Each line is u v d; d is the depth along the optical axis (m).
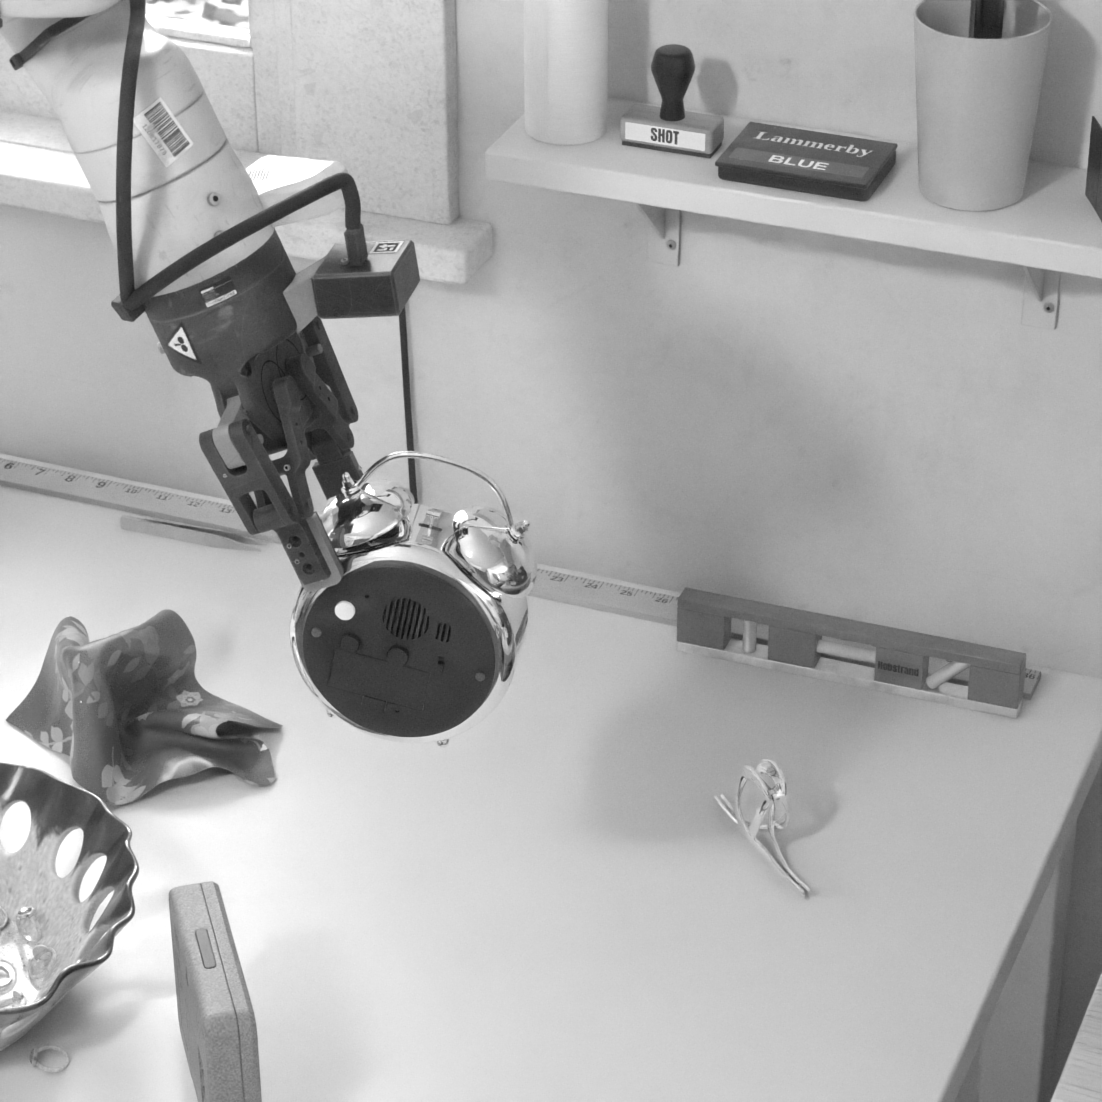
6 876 1.831
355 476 1.613
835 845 1.888
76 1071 1.715
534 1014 1.754
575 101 1.923
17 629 2.105
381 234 2.066
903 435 2.039
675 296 2.056
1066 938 2.178
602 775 1.953
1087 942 2.173
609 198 1.913
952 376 2.005
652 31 1.972
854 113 1.945
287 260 1.538
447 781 1.949
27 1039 1.739
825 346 2.031
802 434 2.068
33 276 2.253
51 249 2.235
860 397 2.038
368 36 2.030
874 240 1.857
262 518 1.528
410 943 1.810
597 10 1.902
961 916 1.827
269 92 2.160
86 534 2.212
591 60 1.914
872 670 2.040
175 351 1.530
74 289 2.244
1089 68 1.872
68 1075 1.712
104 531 2.216
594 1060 1.719
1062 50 1.873
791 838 1.895
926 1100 1.689
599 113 1.937
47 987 1.762
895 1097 1.691
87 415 2.295
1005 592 2.066
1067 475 2.007
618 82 1.998
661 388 2.094
